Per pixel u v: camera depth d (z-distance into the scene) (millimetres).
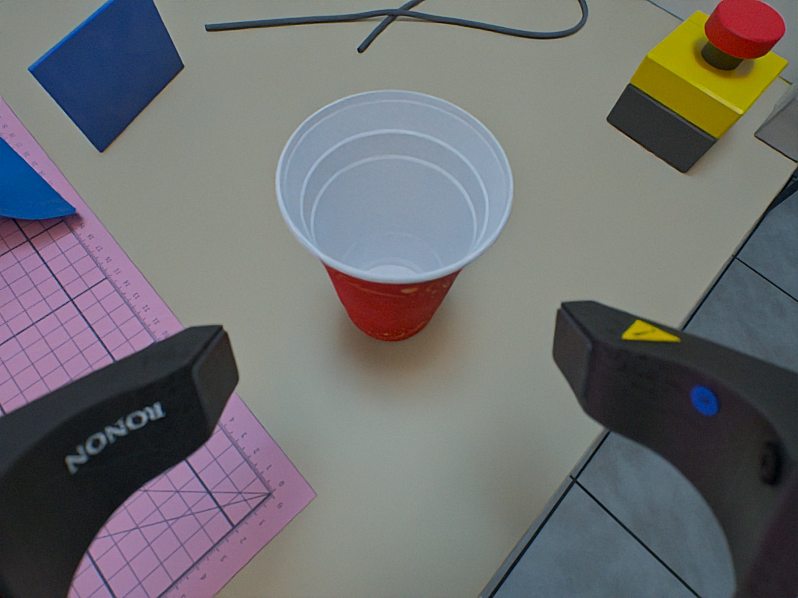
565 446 214
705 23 252
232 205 259
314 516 194
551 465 210
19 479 63
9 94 282
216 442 201
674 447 83
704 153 275
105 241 240
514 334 237
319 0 343
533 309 244
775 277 1156
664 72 260
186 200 258
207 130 281
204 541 185
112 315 223
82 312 223
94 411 76
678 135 278
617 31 352
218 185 264
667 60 258
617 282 255
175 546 184
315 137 153
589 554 855
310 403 214
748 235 1208
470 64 324
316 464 203
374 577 186
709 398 73
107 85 254
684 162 287
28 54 297
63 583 68
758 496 62
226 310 231
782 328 1093
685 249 268
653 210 279
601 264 259
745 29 235
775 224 1230
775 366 74
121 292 228
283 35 323
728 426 70
